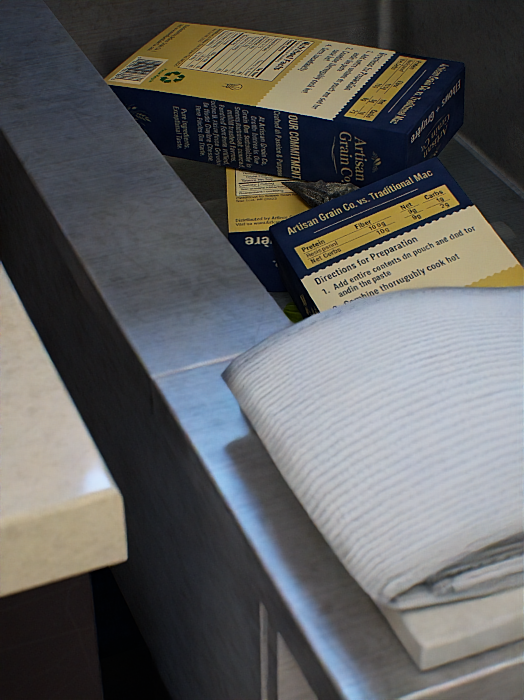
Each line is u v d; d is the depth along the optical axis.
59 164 0.694
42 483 0.431
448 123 0.926
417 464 0.452
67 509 0.425
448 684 0.433
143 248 0.632
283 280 0.832
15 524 0.420
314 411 0.479
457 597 0.440
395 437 0.461
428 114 0.886
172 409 0.541
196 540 0.556
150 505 0.616
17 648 0.482
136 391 0.591
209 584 0.553
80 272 0.628
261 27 1.074
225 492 0.503
